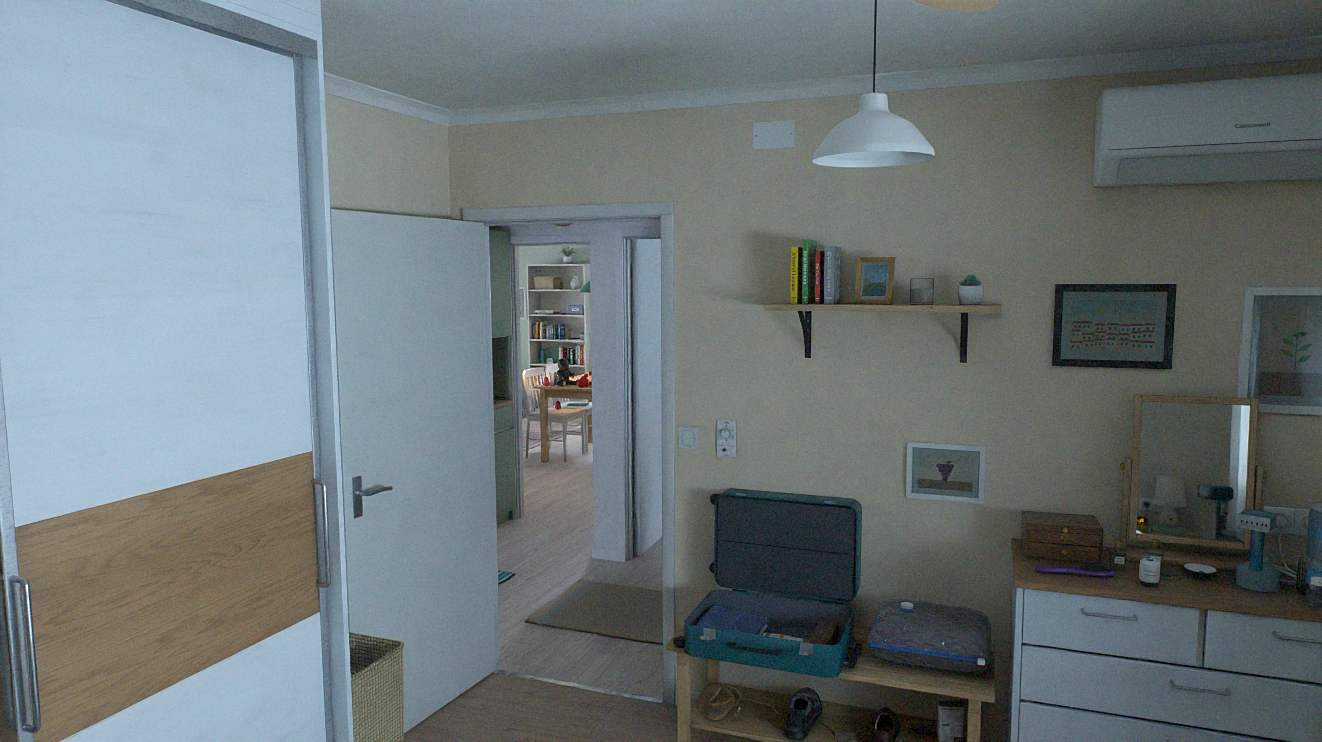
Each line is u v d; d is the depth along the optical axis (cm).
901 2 224.1
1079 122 286.6
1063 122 288.3
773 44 264.1
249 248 204.1
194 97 188.8
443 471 352.9
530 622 446.2
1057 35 255.6
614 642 422.8
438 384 347.9
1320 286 267.4
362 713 272.1
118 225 173.5
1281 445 275.2
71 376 165.6
